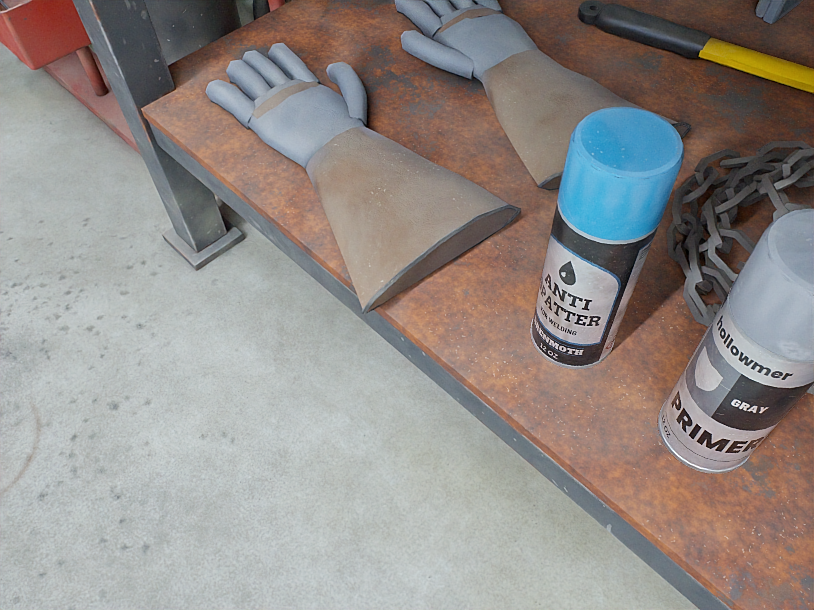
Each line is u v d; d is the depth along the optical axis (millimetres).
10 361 852
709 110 709
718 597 445
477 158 678
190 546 712
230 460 766
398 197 606
